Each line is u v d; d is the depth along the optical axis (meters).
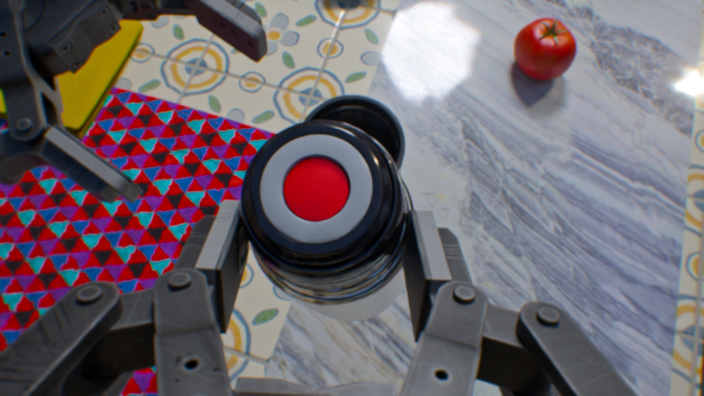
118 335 0.112
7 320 0.467
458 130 0.531
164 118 0.543
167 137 0.534
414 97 0.548
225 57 0.576
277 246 0.132
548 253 0.479
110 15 0.225
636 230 0.485
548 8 0.588
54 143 0.196
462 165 0.516
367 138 0.142
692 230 0.485
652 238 0.482
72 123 0.525
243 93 0.557
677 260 0.473
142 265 0.483
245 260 0.159
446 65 0.562
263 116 0.545
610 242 0.482
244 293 0.474
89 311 0.108
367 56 0.571
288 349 0.453
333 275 0.137
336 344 0.453
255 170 0.135
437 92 0.550
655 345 0.446
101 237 0.494
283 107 0.549
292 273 0.138
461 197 0.503
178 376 0.089
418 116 0.539
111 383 0.116
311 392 0.096
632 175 0.507
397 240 0.153
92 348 0.111
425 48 0.572
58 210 0.506
